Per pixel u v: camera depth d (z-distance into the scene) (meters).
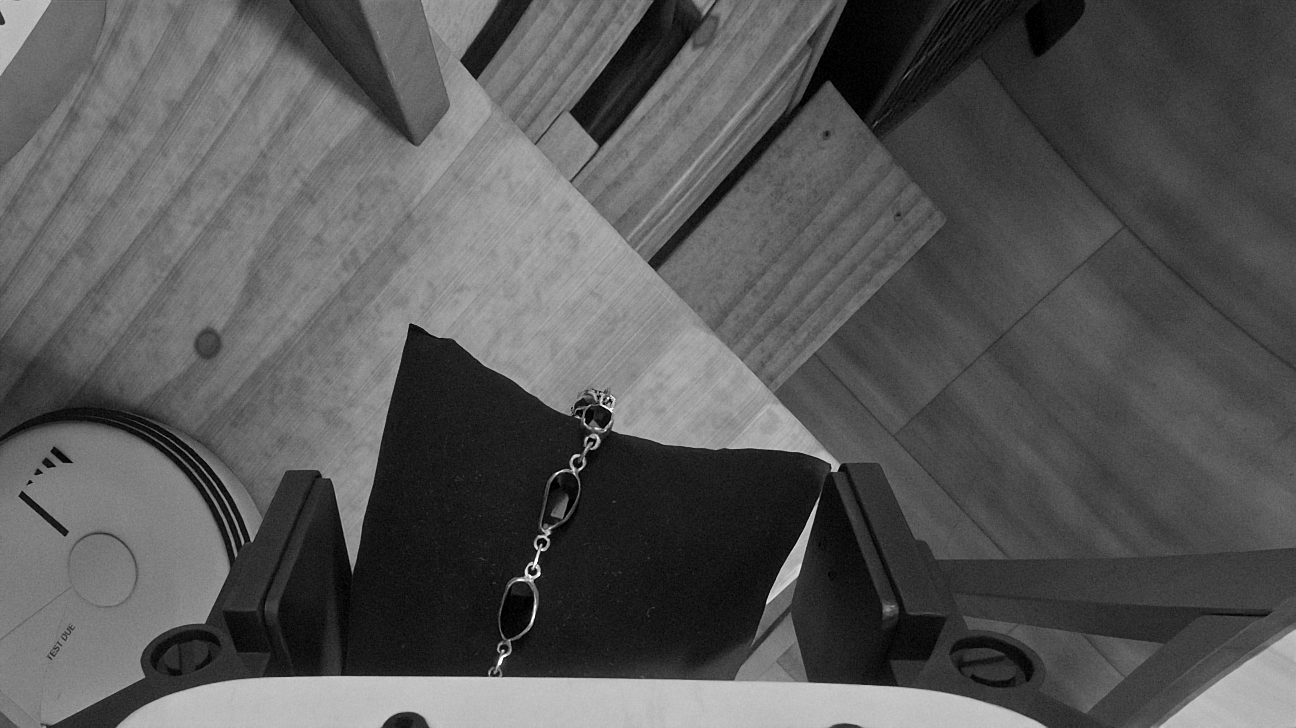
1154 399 1.064
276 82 0.295
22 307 0.322
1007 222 1.046
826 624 0.132
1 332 0.325
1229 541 1.085
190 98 0.300
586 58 0.706
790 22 0.685
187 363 0.318
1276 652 0.347
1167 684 0.371
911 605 0.107
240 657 0.111
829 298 0.894
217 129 0.301
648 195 0.719
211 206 0.306
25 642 0.307
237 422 0.320
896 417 1.102
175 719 0.084
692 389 0.297
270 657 0.120
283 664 0.123
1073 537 1.103
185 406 0.322
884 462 1.114
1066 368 1.067
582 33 0.703
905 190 0.867
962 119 1.034
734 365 0.294
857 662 0.118
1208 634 0.376
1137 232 1.037
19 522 0.298
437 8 0.669
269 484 0.323
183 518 0.293
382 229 0.300
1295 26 1.007
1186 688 0.358
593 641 0.132
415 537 0.137
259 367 0.315
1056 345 1.064
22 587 0.302
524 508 0.130
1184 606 0.399
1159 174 1.028
